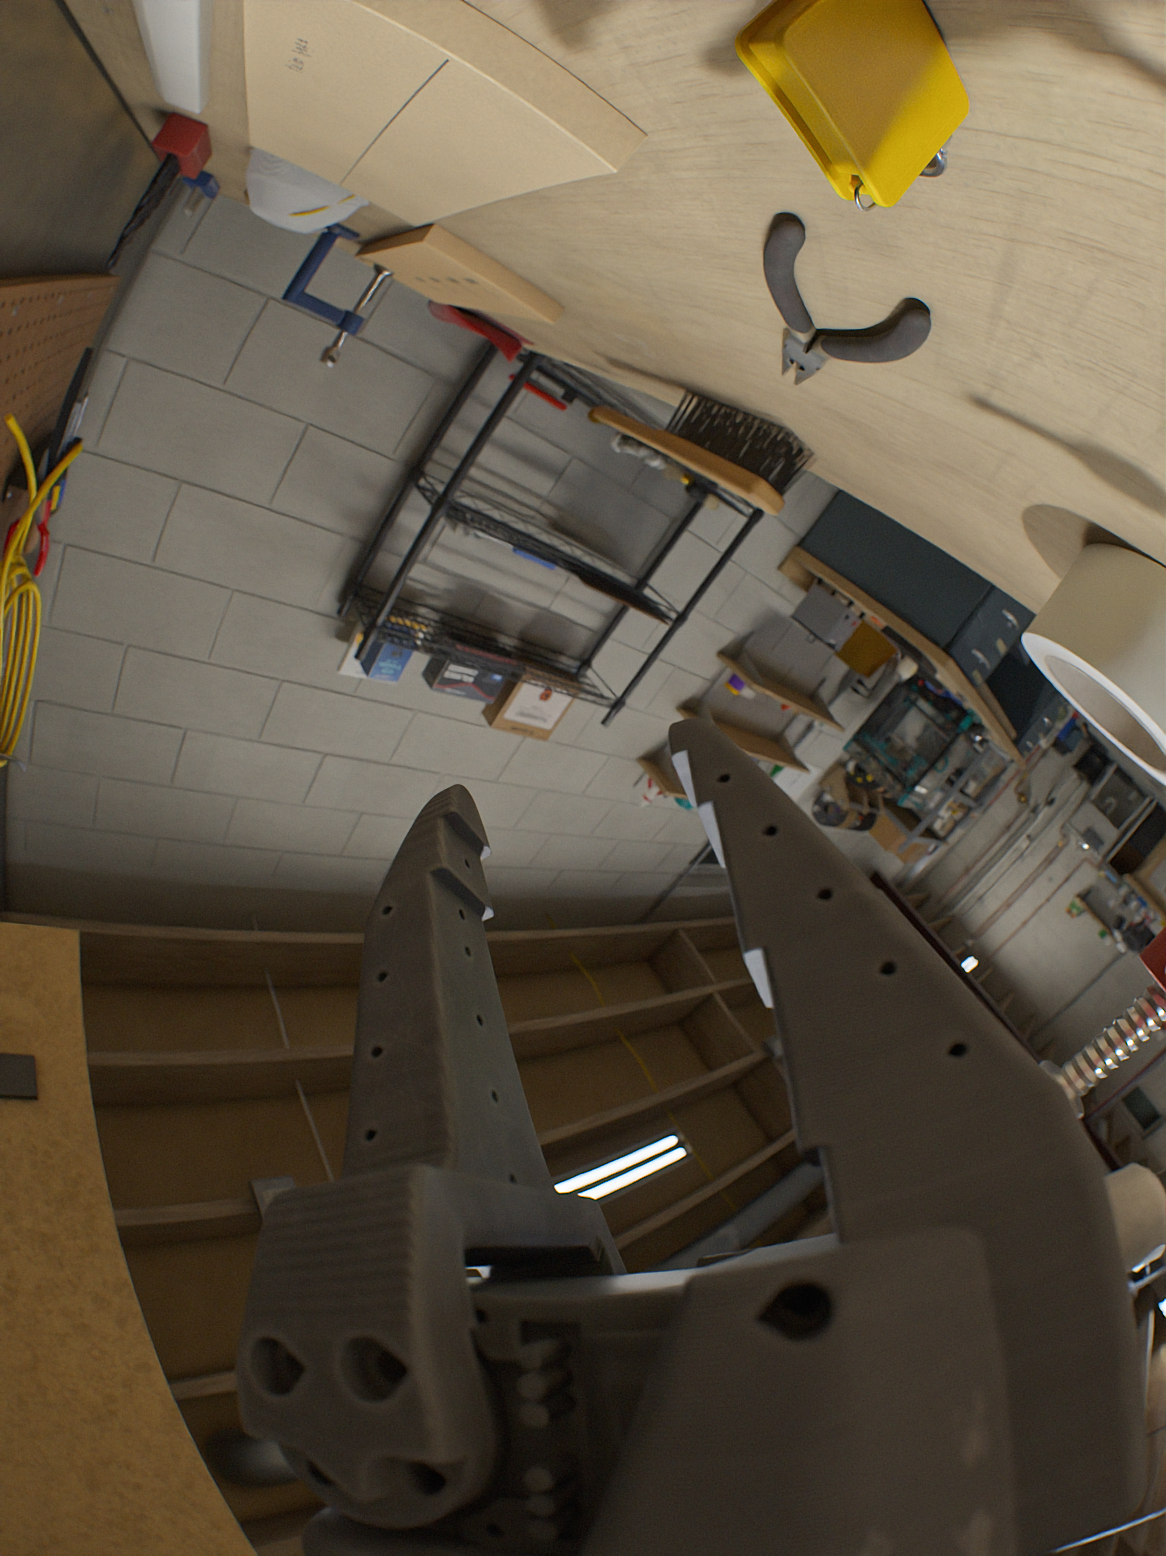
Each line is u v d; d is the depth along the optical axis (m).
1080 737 5.552
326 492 1.229
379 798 1.907
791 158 0.115
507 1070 0.071
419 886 0.079
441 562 1.493
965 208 0.093
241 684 1.417
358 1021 0.067
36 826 1.290
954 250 0.112
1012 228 0.089
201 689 1.362
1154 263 0.064
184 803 1.533
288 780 1.682
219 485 1.090
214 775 1.535
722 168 0.139
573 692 1.836
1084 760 5.572
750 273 0.209
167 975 1.605
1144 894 3.545
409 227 0.420
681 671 2.220
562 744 2.168
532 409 1.332
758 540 1.970
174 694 1.328
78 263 0.388
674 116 0.120
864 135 0.061
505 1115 0.064
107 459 0.917
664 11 0.074
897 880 6.308
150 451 0.961
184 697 1.348
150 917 1.712
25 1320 0.113
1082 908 5.543
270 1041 1.737
